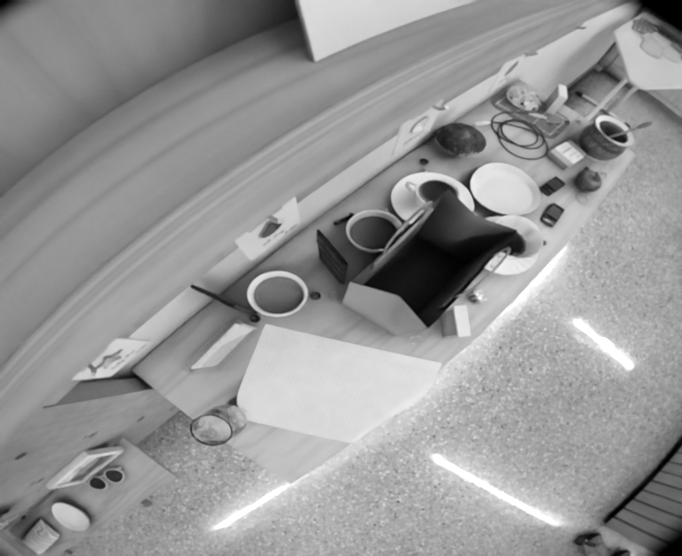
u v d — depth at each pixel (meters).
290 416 0.696
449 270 0.755
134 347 0.315
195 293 0.650
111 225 0.145
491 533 1.310
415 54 0.166
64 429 0.511
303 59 0.165
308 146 0.132
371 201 0.788
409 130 0.337
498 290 0.747
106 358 0.281
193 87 0.161
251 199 0.136
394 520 1.342
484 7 0.182
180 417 1.448
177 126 0.155
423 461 1.406
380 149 0.676
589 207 0.790
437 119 0.740
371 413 0.695
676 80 0.835
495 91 0.841
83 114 0.148
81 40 0.107
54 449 0.550
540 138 0.831
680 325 1.515
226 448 1.420
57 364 0.125
